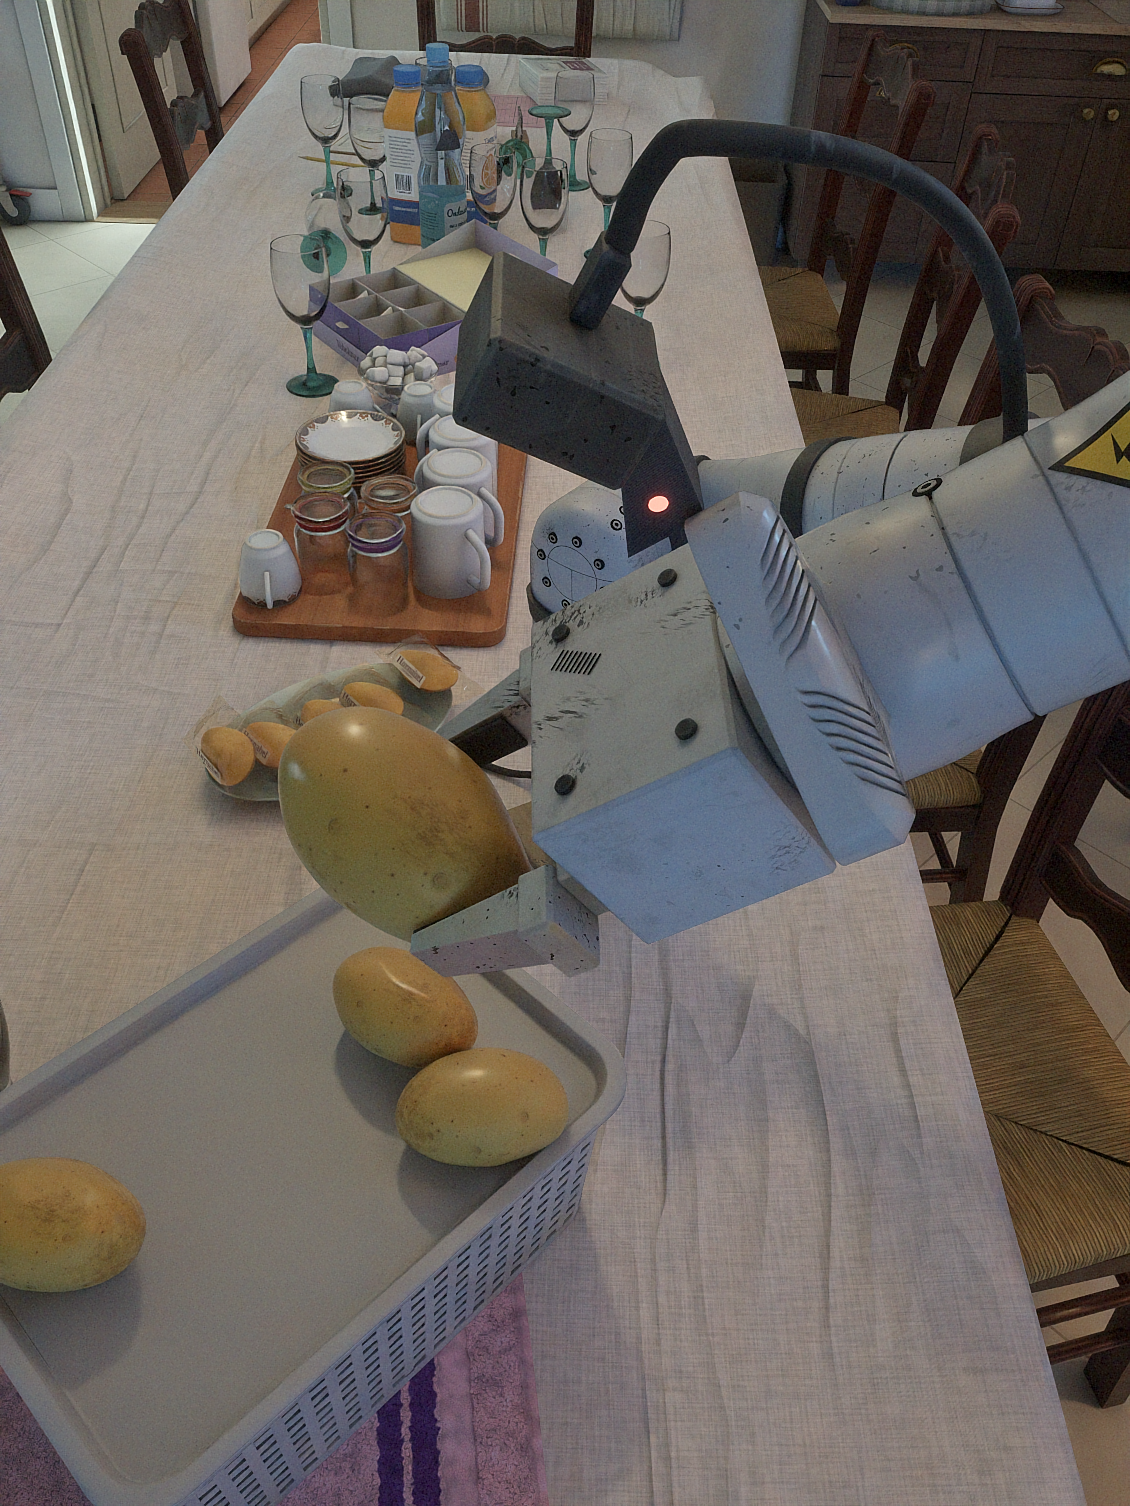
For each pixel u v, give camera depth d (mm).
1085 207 3728
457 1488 672
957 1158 809
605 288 266
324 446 1425
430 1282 645
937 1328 733
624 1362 728
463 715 423
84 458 1485
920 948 939
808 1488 678
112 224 4208
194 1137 683
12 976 922
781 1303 755
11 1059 868
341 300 1782
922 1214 785
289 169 2334
